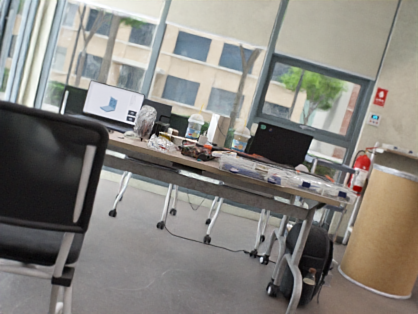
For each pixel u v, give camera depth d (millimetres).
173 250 2562
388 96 3766
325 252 2235
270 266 2754
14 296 1562
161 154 1709
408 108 3773
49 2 3779
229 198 1962
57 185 906
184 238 2854
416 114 3777
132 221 2913
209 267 2442
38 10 3714
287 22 3697
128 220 2910
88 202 943
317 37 3704
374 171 2937
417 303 2773
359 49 3702
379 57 3704
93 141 895
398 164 3847
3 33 3369
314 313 2178
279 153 2398
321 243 2246
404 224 2694
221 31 3733
